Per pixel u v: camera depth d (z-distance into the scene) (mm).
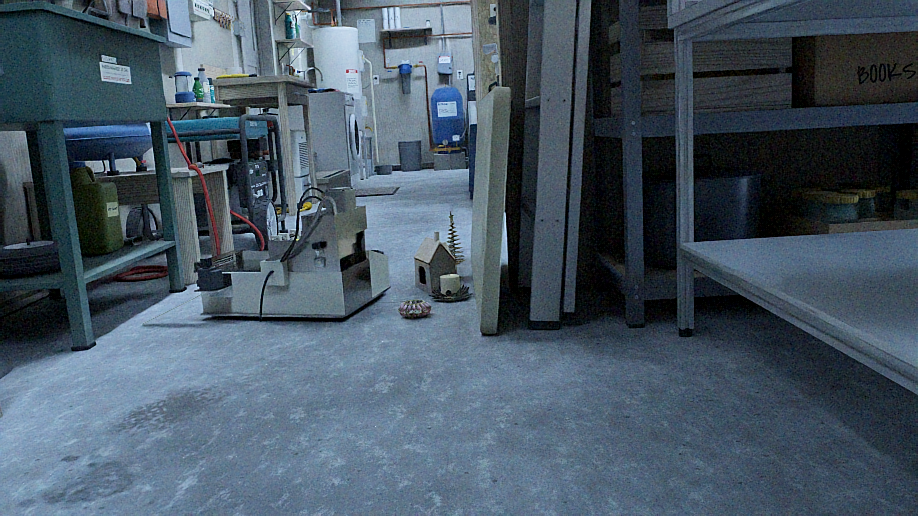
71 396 1602
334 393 1532
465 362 1682
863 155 2253
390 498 1080
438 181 7280
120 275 3004
